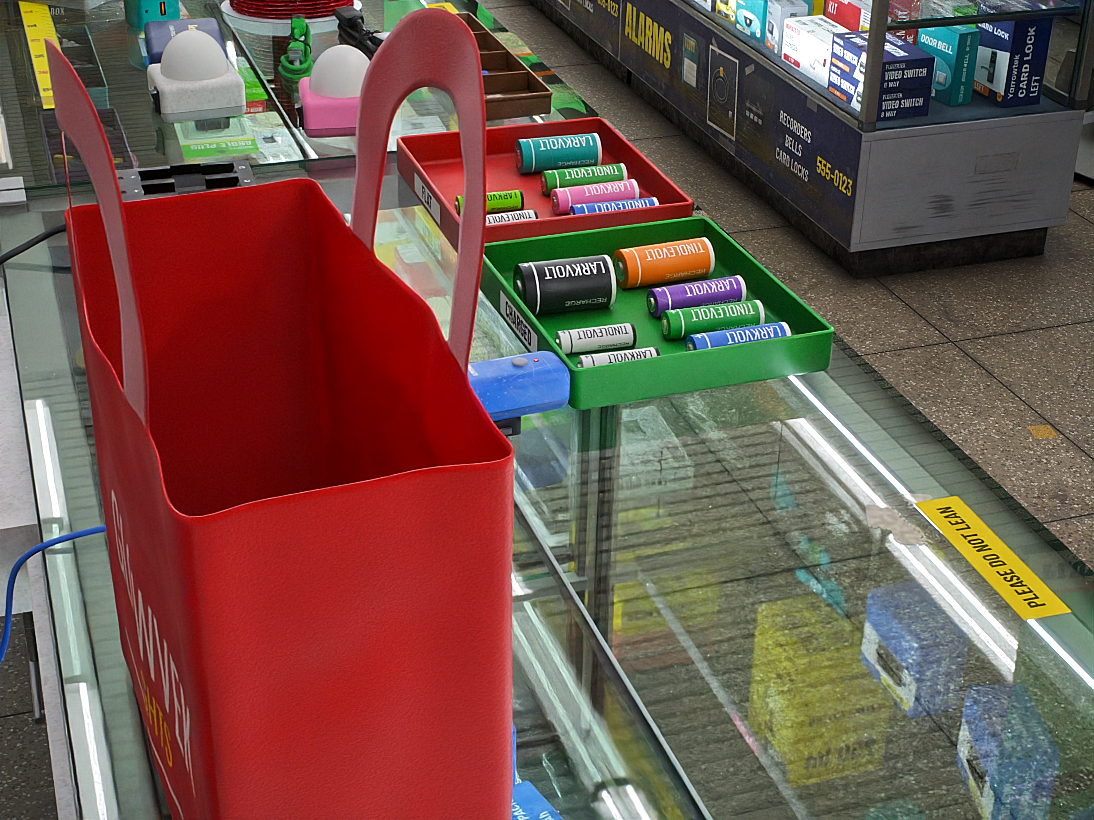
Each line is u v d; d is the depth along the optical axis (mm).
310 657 517
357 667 526
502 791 568
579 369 974
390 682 533
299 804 540
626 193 1244
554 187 1261
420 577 519
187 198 687
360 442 693
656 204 1216
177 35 1404
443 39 576
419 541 513
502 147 1338
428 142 1316
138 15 1621
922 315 3307
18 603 909
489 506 512
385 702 535
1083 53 3359
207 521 478
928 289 3414
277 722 523
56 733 753
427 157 1321
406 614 525
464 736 553
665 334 1061
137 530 601
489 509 513
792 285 3420
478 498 510
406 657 532
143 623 627
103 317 700
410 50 597
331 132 1372
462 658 538
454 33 568
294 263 721
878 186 3343
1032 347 3193
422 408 605
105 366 564
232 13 1670
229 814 529
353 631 519
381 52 618
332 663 522
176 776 624
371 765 544
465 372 555
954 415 2957
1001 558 859
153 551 574
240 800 528
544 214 1238
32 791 2083
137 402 525
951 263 3509
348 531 501
